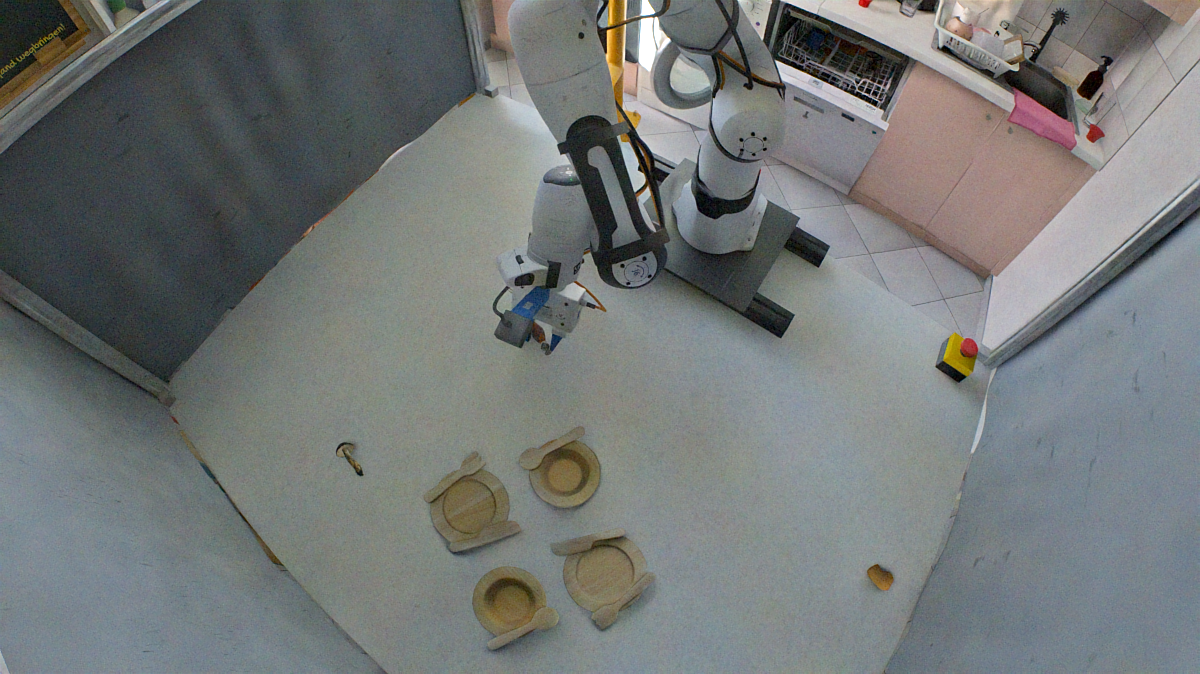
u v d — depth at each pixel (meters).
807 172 2.363
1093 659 0.311
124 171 0.619
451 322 0.961
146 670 0.281
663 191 1.064
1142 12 1.152
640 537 0.774
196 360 0.912
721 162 0.795
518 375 0.910
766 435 0.856
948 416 0.864
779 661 0.668
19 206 0.476
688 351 0.935
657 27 2.150
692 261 0.976
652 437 0.856
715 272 0.964
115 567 0.352
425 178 1.151
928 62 1.502
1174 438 0.354
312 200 1.043
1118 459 0.432
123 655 0.273
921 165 1.863
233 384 0.888
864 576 0.728
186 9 0.546
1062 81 1.525
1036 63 1.589
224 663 0.380
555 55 0.542
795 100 1.721
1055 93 1.524
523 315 0.745
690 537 0.773
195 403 0.863
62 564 0.287
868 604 0.704
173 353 0.878
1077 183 1.410
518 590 0.725
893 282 2.067
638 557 0.748
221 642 0.408
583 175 0.614
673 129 2.511
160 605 0.368
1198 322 0.375
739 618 0.706
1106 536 0.387
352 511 0.781
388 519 0.778
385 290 0.997
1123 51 1.288
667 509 0.796
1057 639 0.373
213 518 0.655
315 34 0.810
